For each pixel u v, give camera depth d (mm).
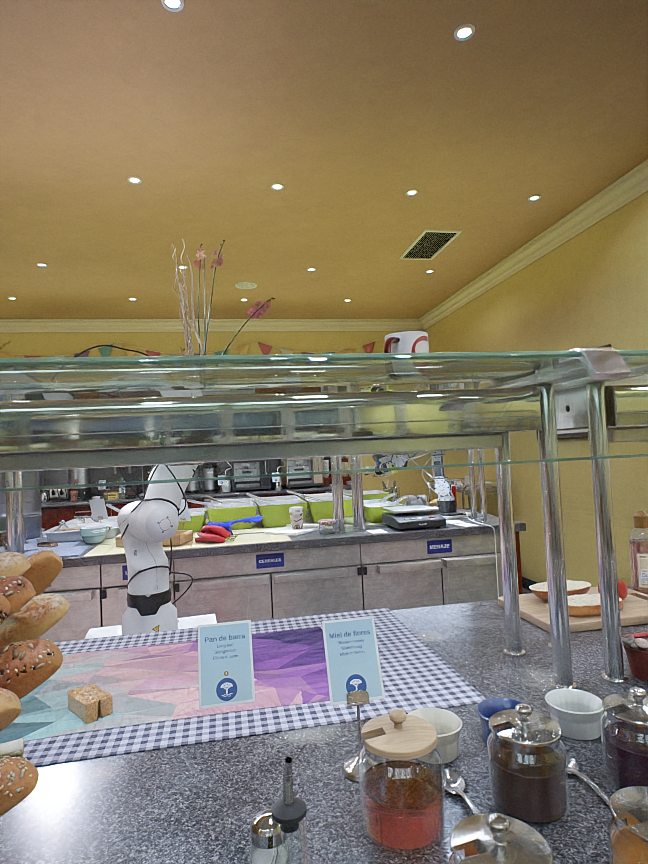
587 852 556
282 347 6557
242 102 2474
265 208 3550
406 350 989
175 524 1463
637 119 2753
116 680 1043
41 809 667
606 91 2519
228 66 2241
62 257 4231
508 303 4878
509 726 647
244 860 567
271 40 2112
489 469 5344
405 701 902
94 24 1995
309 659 1102
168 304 5654
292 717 866
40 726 875
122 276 4730
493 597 2618
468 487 4892
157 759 765
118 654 1183
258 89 2391
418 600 2549
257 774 718
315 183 3251
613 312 3597
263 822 497
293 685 983
